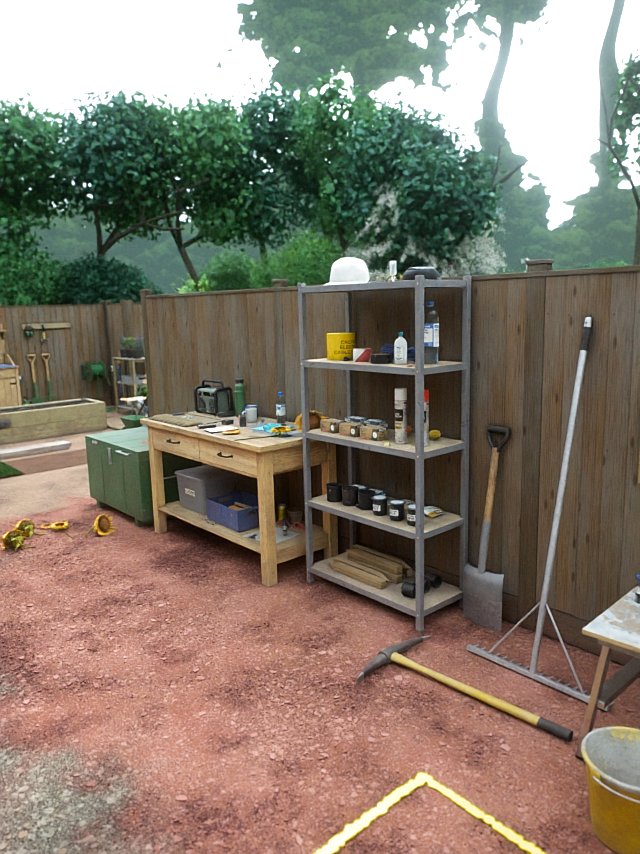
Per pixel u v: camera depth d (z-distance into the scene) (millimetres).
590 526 3122
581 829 2146
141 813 2267
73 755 2571
